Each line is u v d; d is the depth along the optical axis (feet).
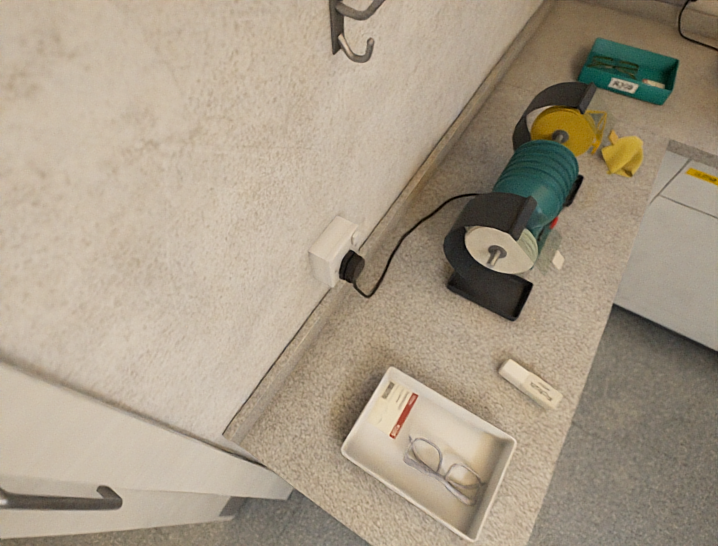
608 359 5.534
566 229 3.072
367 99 1.873
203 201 1.244
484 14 2.797
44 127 0.769
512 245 2.302
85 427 1.191
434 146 3.283
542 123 2.884
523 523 2.134
